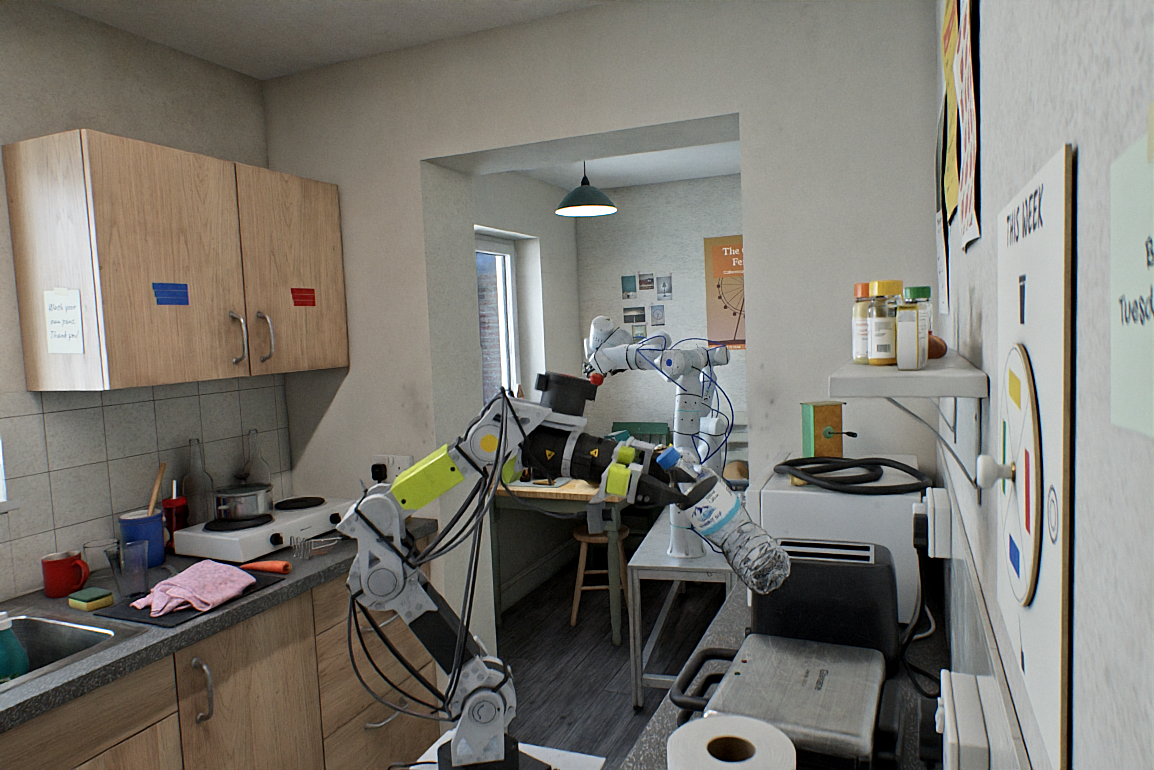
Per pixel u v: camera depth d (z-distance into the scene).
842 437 1.756
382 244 2.389
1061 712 0.365
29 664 1.664
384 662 2.209
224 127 2.382
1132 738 0.269
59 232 1.739
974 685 0.758
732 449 4.648
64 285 1.749
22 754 1.307
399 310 2.385
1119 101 0.277
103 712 1.436
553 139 2.125
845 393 0.760
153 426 2.142
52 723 1.352
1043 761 0.444
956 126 1.017
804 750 0.893
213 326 1.981
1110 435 0.293
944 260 1.412
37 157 1.745
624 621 3.786
